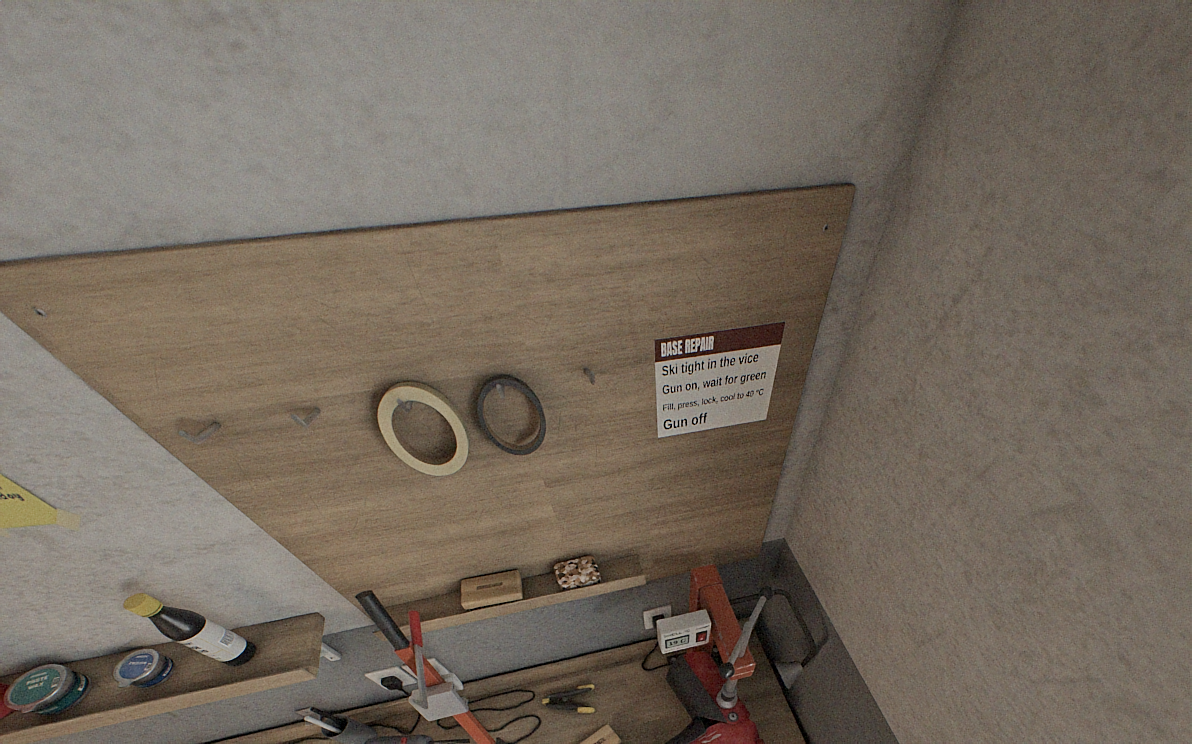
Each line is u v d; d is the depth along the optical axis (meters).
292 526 0.605
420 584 0.766
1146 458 0.325
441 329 0.457
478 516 0.674
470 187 0.386
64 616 0.647
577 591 0.792
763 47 0.363
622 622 1.084
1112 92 0.294
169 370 0.427
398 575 0.734
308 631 0.752
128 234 0.358
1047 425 0.385
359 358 0.460
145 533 0.573
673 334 0.523
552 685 1.174
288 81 0.317
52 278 0.357
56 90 0.297
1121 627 0.368
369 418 0.512
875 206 0.480
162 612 0.606
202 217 0.360
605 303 0.477
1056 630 0.423
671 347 0.535
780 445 0.715
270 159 0.345
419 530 0.667
